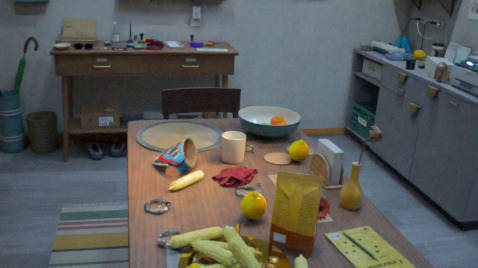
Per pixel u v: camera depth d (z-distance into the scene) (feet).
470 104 8.026
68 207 8.645
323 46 12.234
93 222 8.214
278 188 3.509
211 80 11.916
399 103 10.288
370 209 4.276
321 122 13.051
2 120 10.486
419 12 12.024
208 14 11.284
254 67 12.037
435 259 7.688
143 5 10.872
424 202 9.642
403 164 10.217
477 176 8.068
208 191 4.448
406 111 10.048
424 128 9.416
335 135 13.234
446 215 9.082
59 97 11.222
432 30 11.519
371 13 12.181
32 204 8.667
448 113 8.641
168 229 3.783
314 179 3.439
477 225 8.618
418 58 11.295
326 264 3.445
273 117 6.102
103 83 11.340
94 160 10.729
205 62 10.372
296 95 12.583
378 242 3.721
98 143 11.705
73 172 10.073
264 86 12.289
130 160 5.012
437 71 9.045
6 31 10.384
